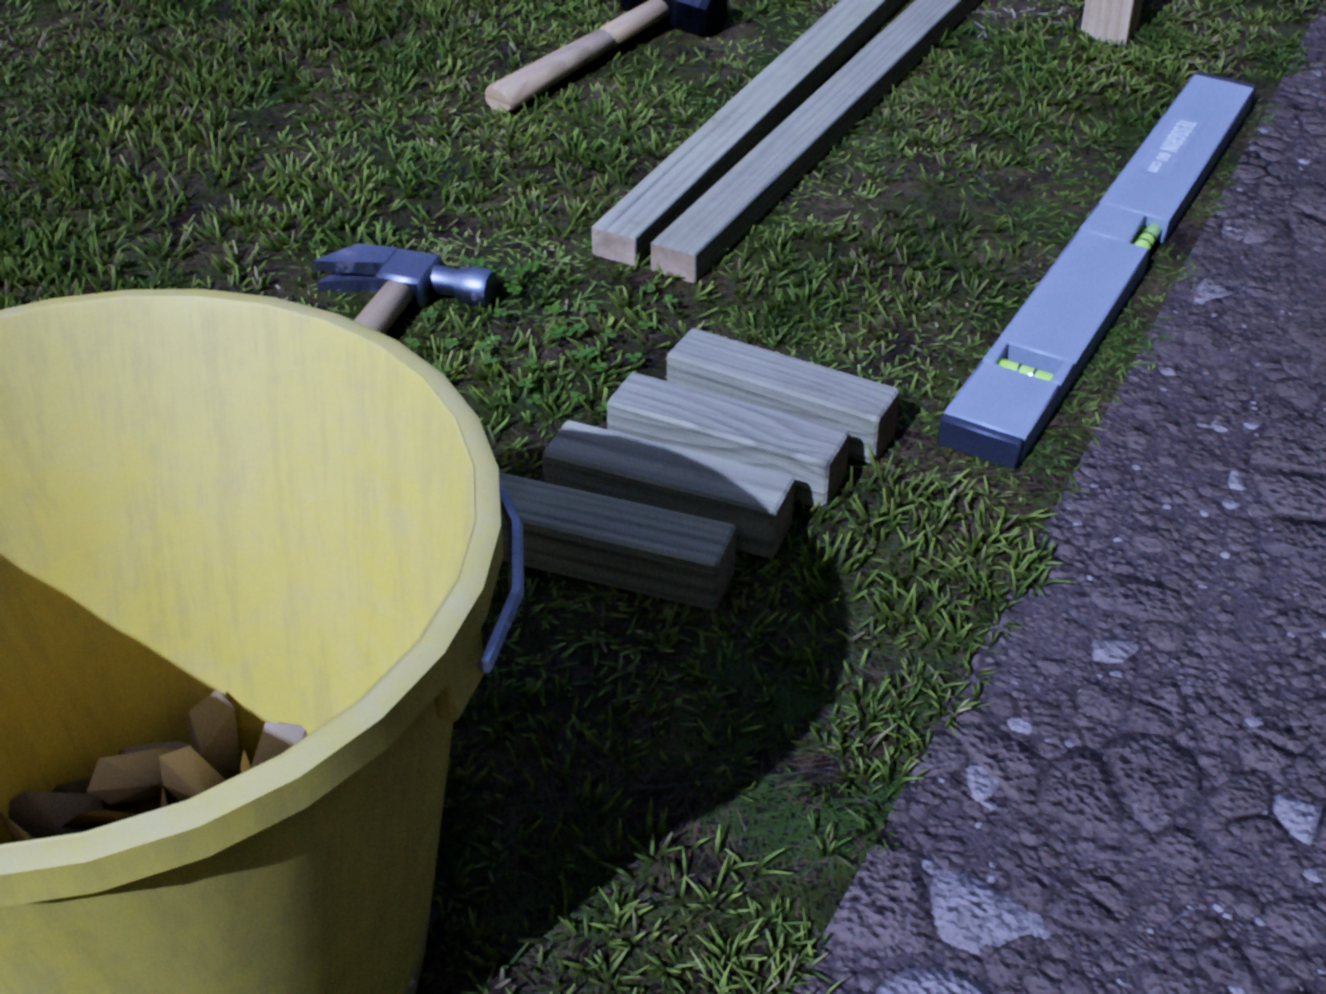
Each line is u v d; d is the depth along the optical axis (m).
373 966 0.646
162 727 0.806
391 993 0.684
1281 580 0.955
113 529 0.747
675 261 1.201
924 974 0.749
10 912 0.495
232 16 1.585
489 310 1.158
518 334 1.154
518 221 1.267
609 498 0.955
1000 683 0.892
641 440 0.997
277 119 1.413
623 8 1.572
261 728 0.811
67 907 0.500
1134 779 0.839
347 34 1.530
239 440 0.726
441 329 1.159
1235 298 1.191
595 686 0.891
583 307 1.160
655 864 0.798
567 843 0.808
